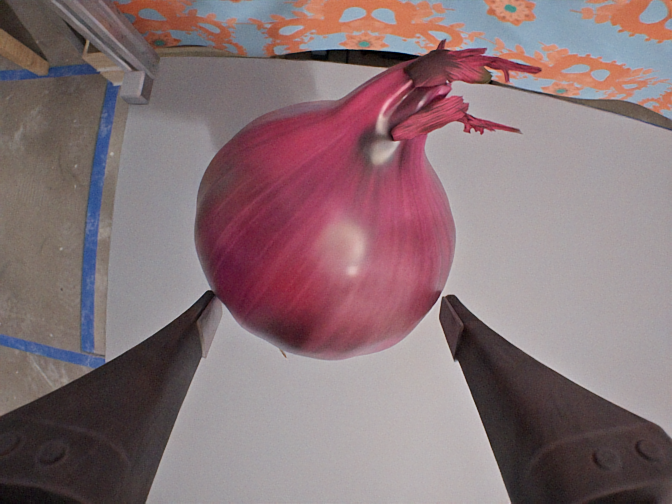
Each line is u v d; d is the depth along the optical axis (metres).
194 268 0.263
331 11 0.216
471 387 0.091
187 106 0.262
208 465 0.263
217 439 0.263
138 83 0.243
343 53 1.045
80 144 1.021
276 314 0.084
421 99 0.076
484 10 0.195
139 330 0.262
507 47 0.222
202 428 0.263
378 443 0.267
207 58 0.263
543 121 0.271
